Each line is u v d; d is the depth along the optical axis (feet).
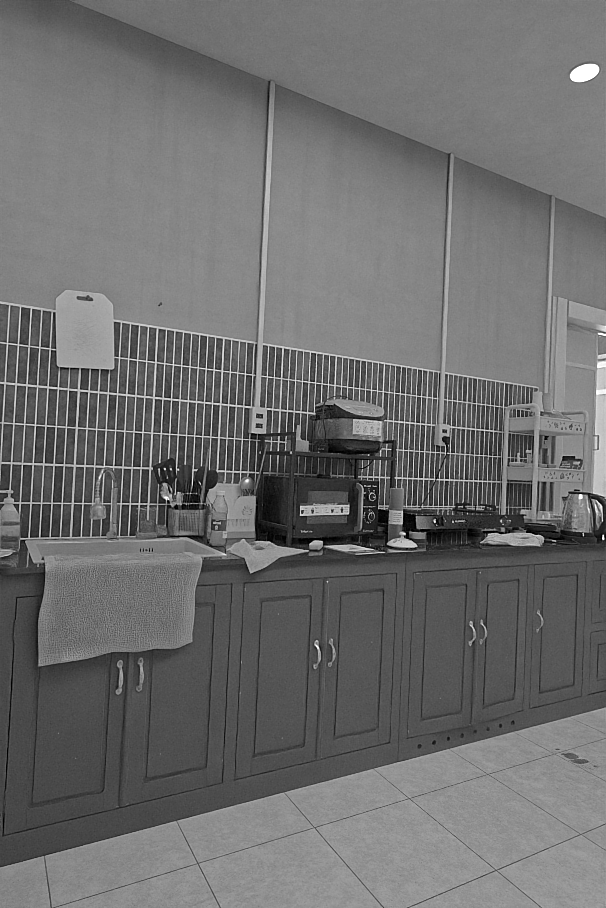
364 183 9.616
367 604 7.311
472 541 9.031
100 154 7.565
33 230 7.178
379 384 9.746
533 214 11.638
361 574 7.255
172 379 8.018
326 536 8.070
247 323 8.591
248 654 6.507
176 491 8.046
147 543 7.399
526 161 10.653
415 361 10.158
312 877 5.360
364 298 9.622
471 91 8.775
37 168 7.199
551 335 11.833
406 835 6.041
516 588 8.617
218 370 8.347
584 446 11.036
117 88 7.668
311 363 9.100
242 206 8.547
